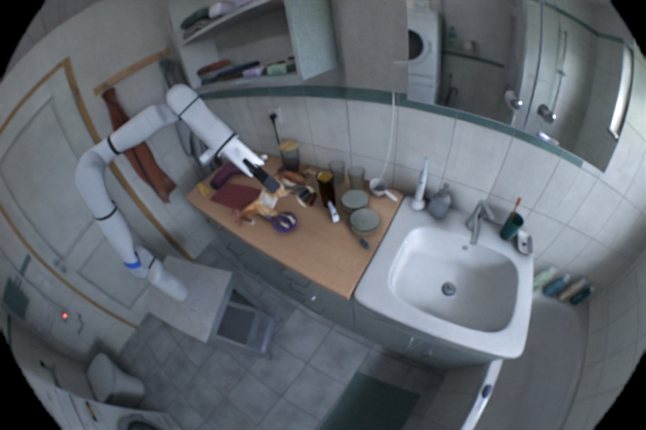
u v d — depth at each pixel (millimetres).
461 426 398
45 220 497
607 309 292
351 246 745
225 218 919
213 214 948
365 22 507
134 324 1237
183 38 663
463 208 780
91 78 584
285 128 1038
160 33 853
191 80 842
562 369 389
